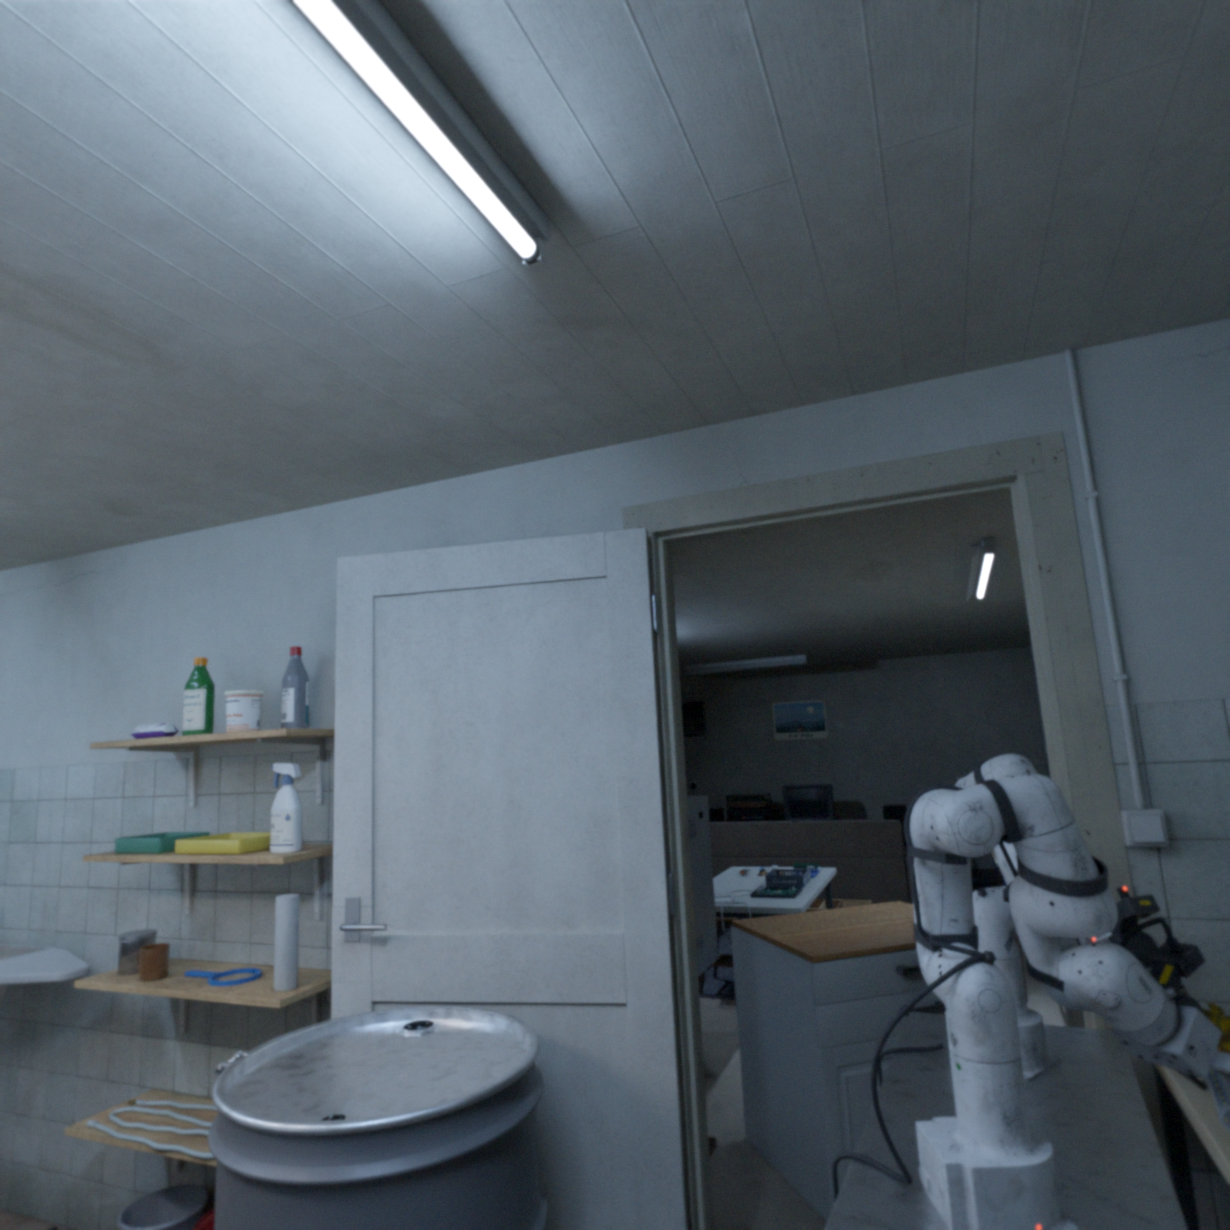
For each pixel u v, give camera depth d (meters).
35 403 1.811
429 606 2.163
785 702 9.006
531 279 1.431
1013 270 1.476
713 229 1.318
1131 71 1.041
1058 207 1.305
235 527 2.754
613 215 1.271
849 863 6.258
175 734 2.542
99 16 0.897
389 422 2.004
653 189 1.217
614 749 2.007
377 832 2.088
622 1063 1.884
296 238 1.289
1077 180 1.243
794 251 1.387
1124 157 1.197
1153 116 1.119
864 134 1.127
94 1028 2.681
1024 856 0.994
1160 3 0.945
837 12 0.936
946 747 8.300
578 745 2.025
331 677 2.497
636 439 2.192
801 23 0.948
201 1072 2.478
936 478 1.873
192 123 1.051
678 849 2.031
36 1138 2.714
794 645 7.007
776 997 2.740
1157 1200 0.943
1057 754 1.699
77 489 2.365
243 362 1.674
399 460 2.260
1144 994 0.935
